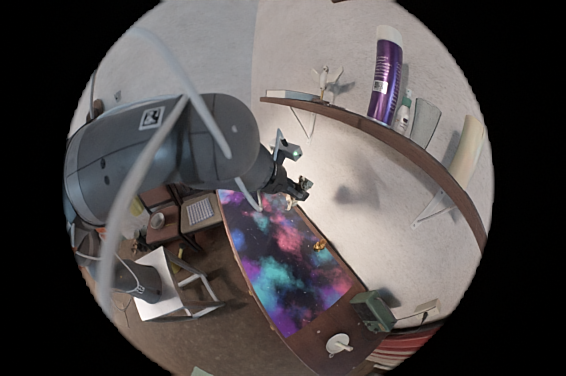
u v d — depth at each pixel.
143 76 0.288
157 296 0.229
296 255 0.506
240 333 0.521
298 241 0.562
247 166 0.137
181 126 0.066
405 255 0.217
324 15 0.134
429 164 0.070
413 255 0.188
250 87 0.885
